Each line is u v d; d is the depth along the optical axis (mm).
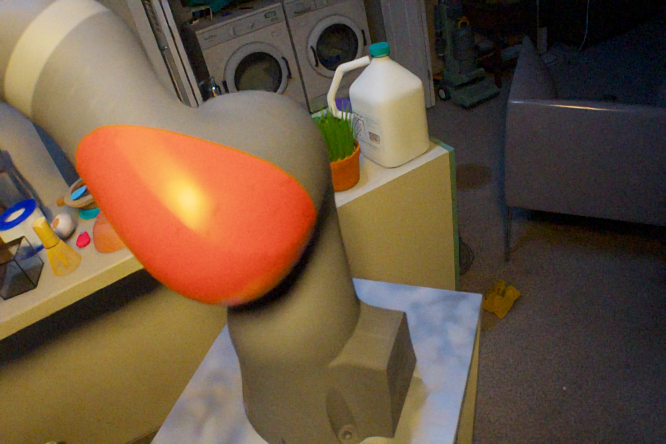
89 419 1286
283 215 370
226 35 2744
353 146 971
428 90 2927
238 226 346
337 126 940
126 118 344
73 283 773
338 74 989
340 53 3500
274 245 363
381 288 788
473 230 2003
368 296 780
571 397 1294
